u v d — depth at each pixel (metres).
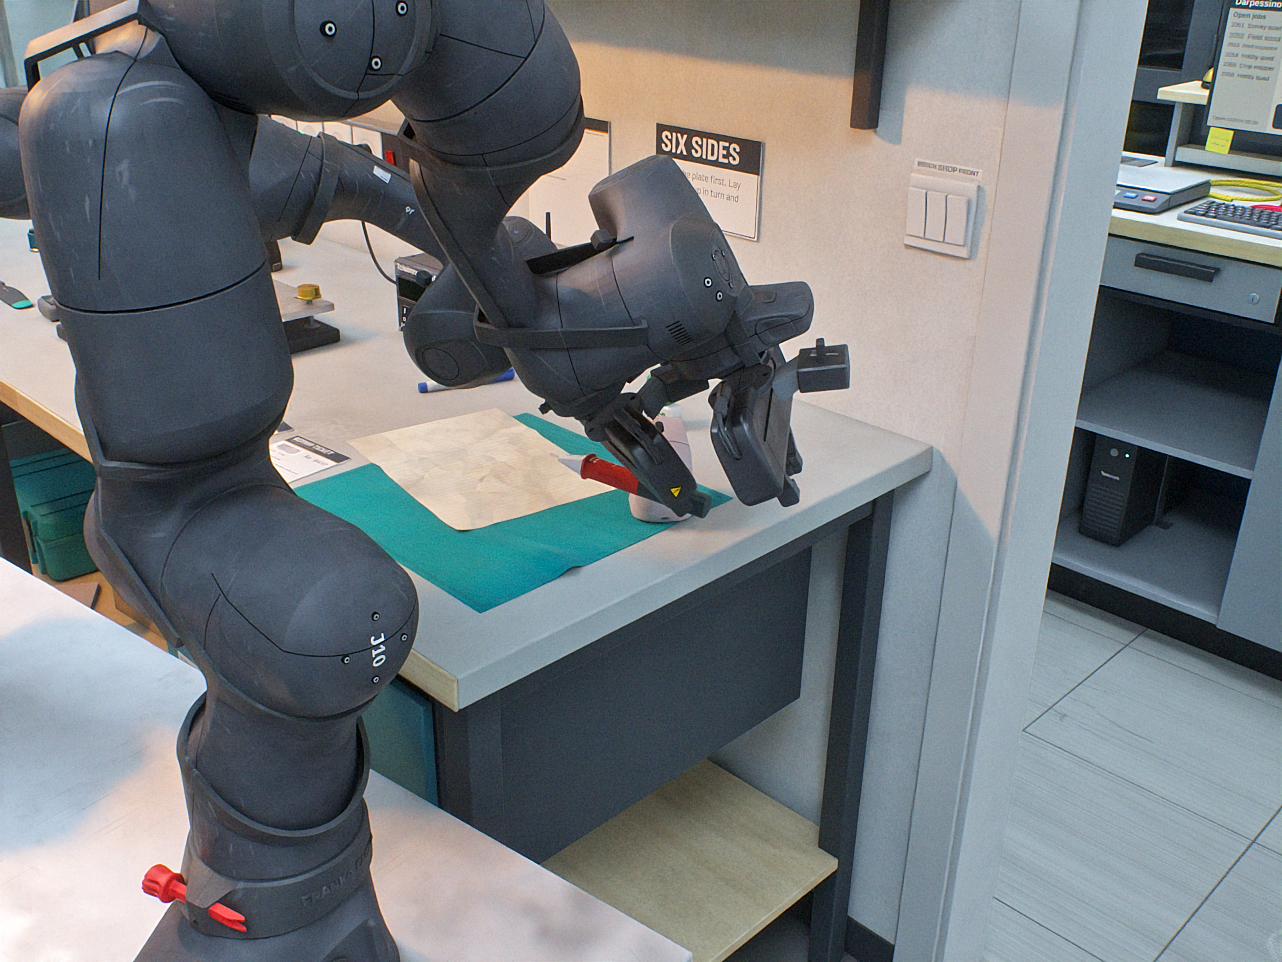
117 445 0.673
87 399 0.674
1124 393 2.956
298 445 1.541
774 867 1.811
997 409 1.496
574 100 0.779
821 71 1.546
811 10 1.530
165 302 0.627
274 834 0.776
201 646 0.716
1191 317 3.182
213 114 0.634
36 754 1.139
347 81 0.602
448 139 0.763
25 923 0.955
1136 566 2.904
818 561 1.788
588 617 1.201
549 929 0.959
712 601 1.517
